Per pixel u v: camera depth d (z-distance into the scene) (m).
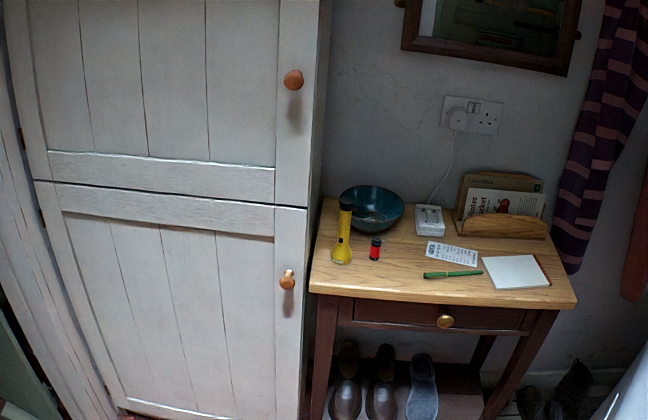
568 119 1.088
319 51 0.769
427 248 1.099
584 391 1.413
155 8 0.728
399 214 1.095
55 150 0.895
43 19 0.741
